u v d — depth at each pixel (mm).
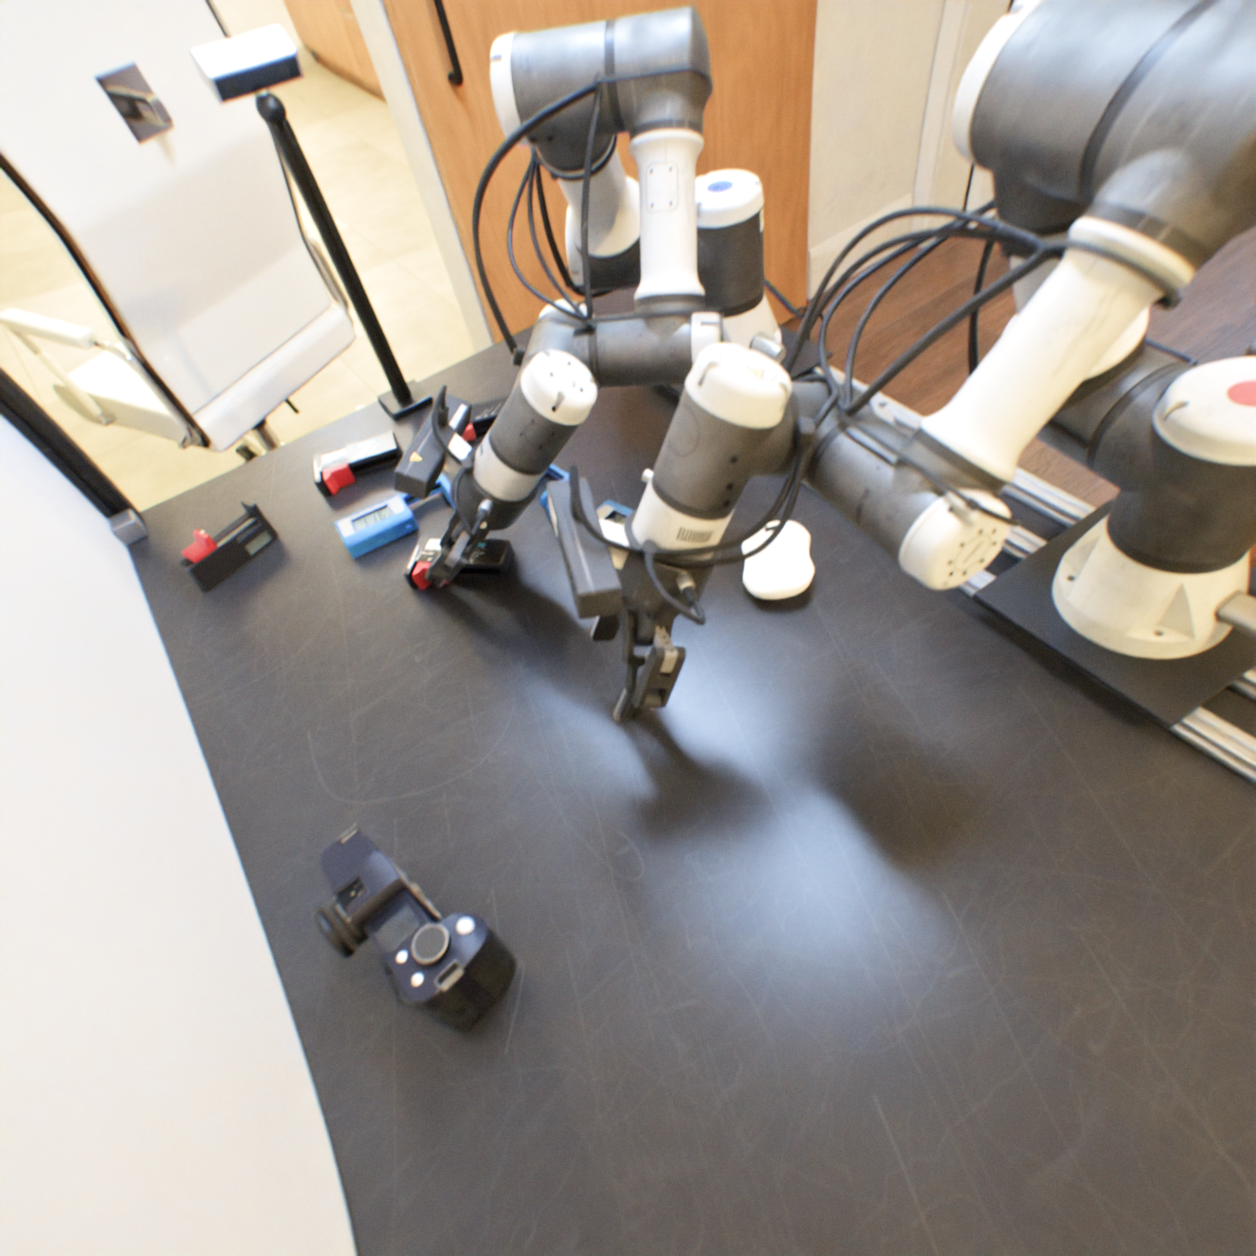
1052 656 703
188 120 1530
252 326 1803
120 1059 402
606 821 667
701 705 725
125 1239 361
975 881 593
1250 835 589
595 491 941
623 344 705
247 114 1615
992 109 462
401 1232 517
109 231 1466
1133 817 606
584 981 590
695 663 757
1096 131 420
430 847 678
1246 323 2159
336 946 544
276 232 1779
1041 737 657
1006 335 450
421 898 579
